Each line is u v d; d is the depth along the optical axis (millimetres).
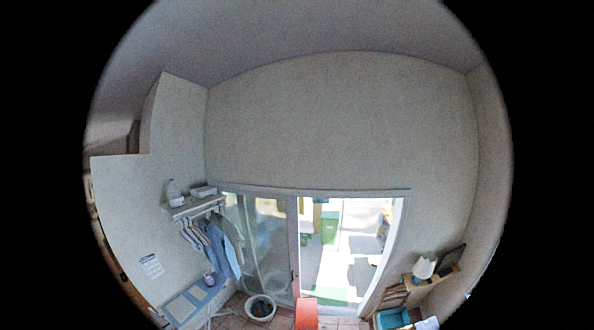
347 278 1795
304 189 1017
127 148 1867
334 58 876
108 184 265
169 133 893
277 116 1055
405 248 793
